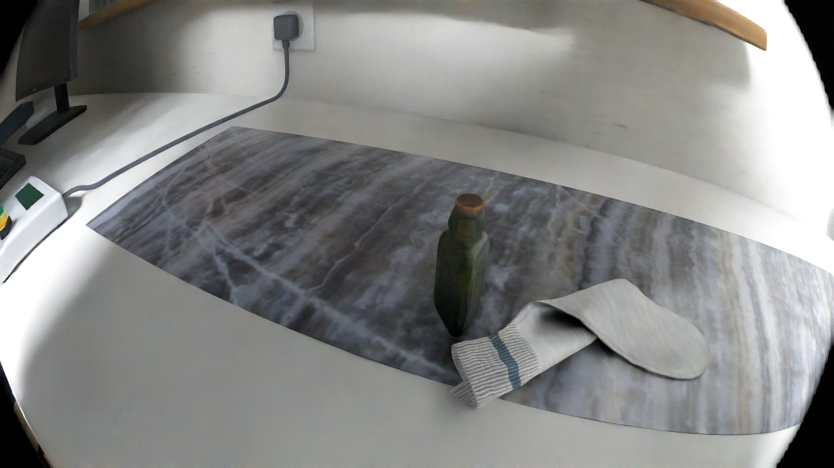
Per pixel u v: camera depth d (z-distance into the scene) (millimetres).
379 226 328
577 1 417
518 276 283
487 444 181
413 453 177
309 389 205
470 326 245
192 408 185
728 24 266
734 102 388
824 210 356
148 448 157
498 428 188
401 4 502
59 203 307
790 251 310
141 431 165
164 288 259
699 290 267
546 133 531
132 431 163
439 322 248
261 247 302
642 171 438
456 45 510
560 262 296
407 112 592
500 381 200
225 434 175
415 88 566
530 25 459
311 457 171
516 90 515
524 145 474
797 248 315
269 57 620
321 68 600
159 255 287
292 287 268
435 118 535
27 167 454
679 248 313
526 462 171
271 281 272
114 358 201
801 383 162
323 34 566
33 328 200
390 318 249
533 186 390
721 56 365
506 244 313
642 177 425
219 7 594
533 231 328
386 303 260
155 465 150
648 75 430
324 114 542
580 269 290
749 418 162
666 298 262
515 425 189
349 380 212
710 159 446
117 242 298
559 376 213
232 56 644
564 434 182
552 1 430
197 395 192
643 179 421
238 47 629
